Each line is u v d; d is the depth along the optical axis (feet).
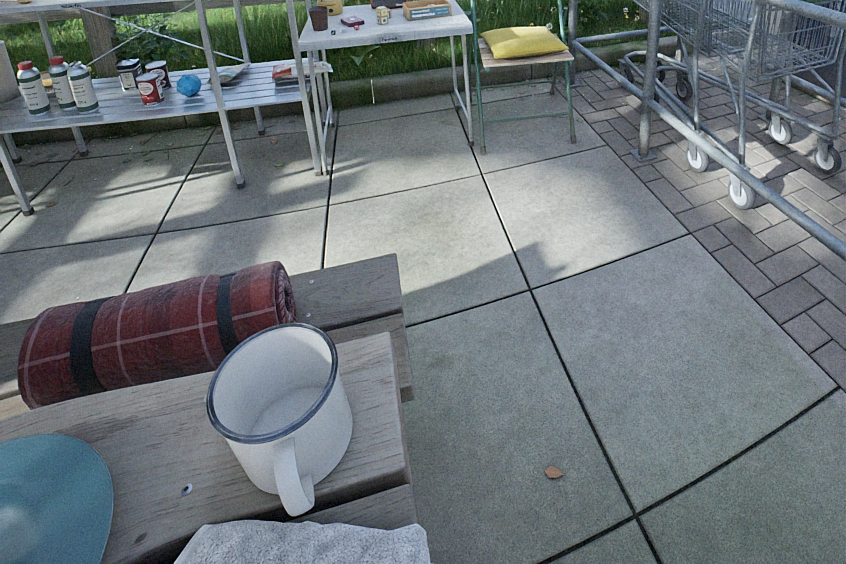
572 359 3.392
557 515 2.324
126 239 4.145
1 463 0.748
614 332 3.641
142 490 0.763
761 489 2.437
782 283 4.125
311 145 5.454
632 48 9.686
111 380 1.529
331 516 0.777
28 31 8.949
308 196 5.180
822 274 4.192
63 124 4.215
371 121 7.041
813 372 3.211
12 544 0.672
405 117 7.182
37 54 7.544
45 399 1.411
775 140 6.617
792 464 2.569
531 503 2.385
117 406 0.911
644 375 3.261
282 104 7.005
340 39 5.210
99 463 0.758
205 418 0.929
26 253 3.711
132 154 5.619
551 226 4.911
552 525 2.269
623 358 3.405
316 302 2.297
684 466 2.605
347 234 4.632
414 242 4.589
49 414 0.867
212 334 1.732
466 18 6.092
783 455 2.631
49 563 0.641
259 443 0.729
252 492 0.795
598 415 2.956
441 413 2.919
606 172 5.912
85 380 1.480
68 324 1.534
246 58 6.099
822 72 7.989
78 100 4.400
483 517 2.293
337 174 5.642
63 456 0.763
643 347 3.501
